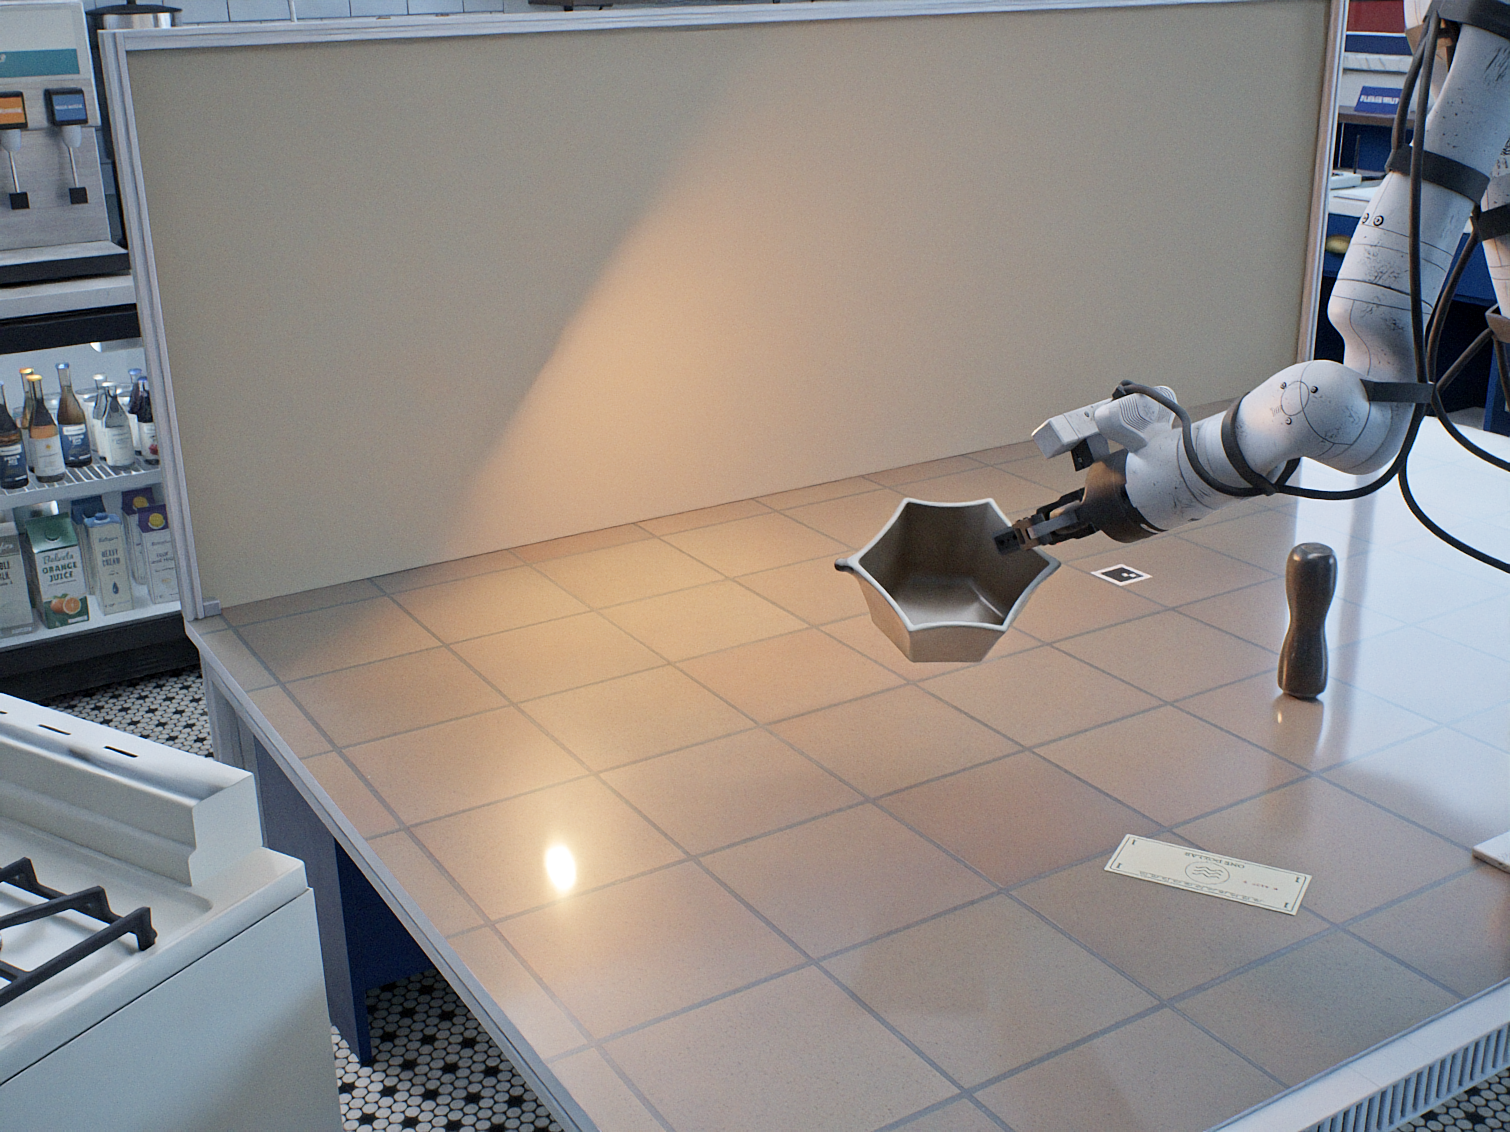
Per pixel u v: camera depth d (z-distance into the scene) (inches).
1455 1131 90.93
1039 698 67.84
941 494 92.90
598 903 53.88
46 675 143.27
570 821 58.94
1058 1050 46.39
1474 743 63.47
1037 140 96.14
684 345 87.67
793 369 91.76
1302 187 108.81
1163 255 104.00
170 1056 46.64
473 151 78.57
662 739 64.89
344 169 75.62
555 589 80.15
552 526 86.62
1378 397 46.65
